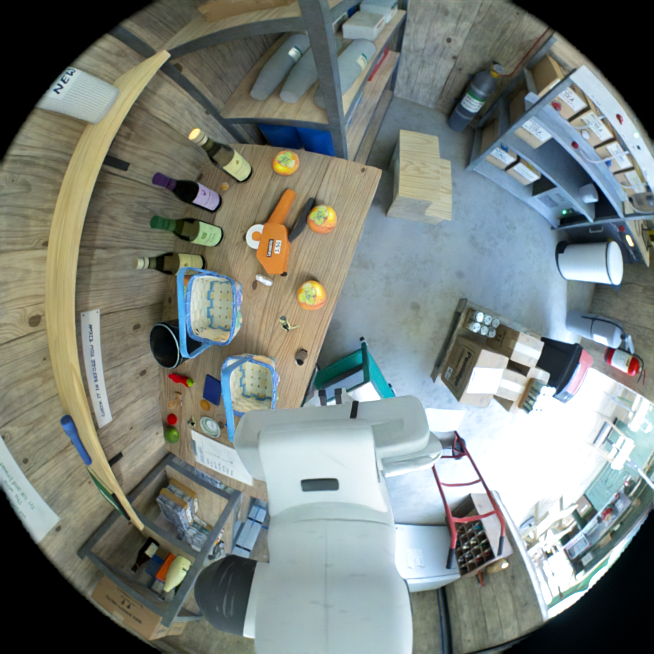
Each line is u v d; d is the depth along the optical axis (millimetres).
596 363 1013
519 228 1215
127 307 516
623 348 709
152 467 746
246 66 408
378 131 1138
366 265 1410
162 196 491
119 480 493
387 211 1325
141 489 598
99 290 387
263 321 644
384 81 690
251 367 674
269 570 71
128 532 449
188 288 525
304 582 56
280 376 673
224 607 54
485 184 1187
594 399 1353
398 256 1376
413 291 1410
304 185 555
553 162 653
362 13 243
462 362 1158
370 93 721
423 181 866
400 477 1725
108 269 400
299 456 104
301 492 105
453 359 1276
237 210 586
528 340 971
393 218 1330
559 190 774
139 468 642
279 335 647
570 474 1593
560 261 1163
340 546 78
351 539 83
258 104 467
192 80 293
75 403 240
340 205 559
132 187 366
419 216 1201
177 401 722
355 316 1481
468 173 1189
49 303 202
